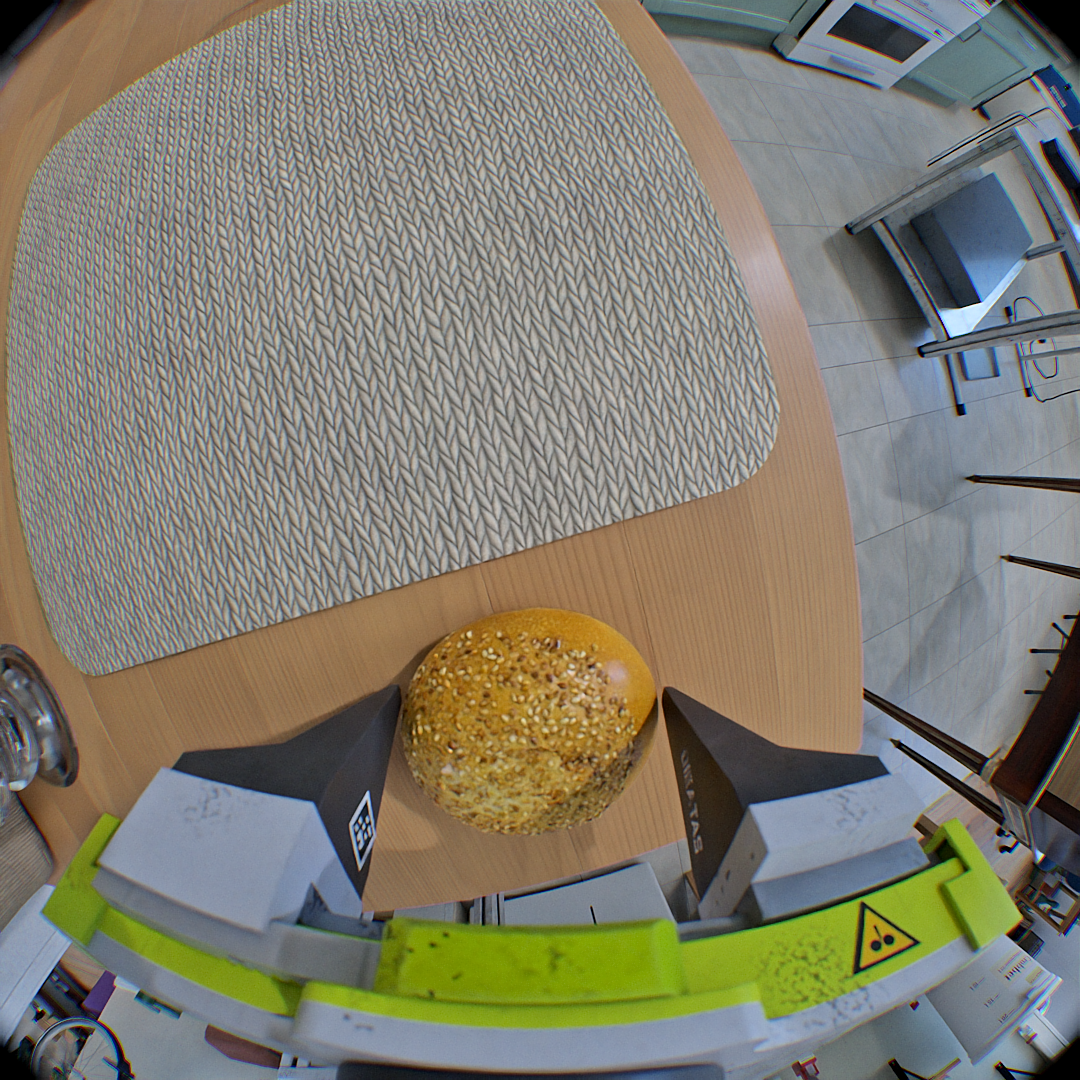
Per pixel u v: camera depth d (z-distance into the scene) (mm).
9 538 118
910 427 1121
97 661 128
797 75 920
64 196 95
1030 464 1210
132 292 111
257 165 110
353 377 126
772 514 147
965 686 1297
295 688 140
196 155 105
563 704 112
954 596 1225
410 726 122
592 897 1093
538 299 128
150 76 89
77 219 100
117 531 123
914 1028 552
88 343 111
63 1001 952
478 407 131
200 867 53
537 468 135
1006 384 1150
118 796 138
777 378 141
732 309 133
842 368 1076
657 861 1231
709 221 128
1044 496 1243
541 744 111
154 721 136
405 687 143
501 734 110
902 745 1202
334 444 128
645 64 119
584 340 131
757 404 138
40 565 120
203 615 130
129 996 967
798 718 160
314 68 104
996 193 791
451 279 125
